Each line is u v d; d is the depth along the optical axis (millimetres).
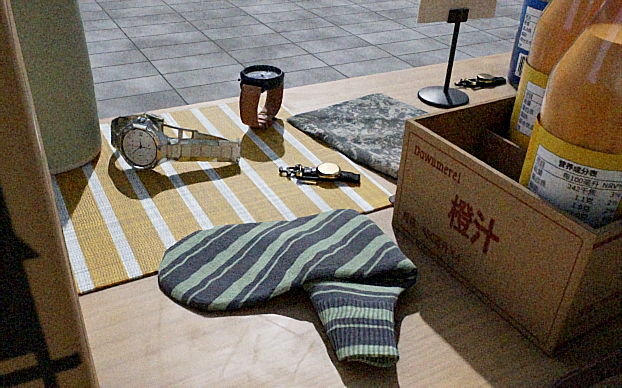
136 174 497
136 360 329
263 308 369
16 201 110
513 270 352
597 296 334
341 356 326
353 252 392
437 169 389
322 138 560
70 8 446
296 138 568
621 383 330
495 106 444
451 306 378
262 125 576
